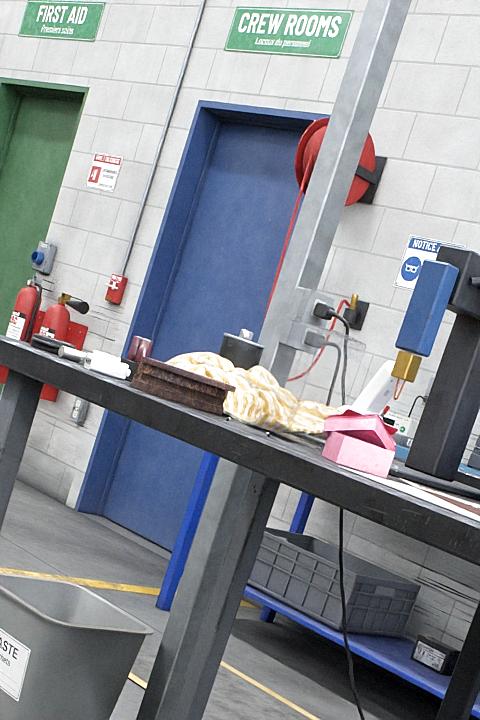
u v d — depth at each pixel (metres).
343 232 5.242
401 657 4.245
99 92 6.558
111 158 6.420
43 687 2.387
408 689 4.746
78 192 6.596
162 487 6.117
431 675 4.108
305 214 2.376
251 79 5.741
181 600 2.506
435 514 1.272
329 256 5.284
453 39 4.938
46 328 6.332
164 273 6.171
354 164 2.364
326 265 5.291
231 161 6.011
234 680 3.973
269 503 2.377
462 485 1.865
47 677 2.381
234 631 4.730
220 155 6.072
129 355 1.842
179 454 6.054
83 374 1.710
